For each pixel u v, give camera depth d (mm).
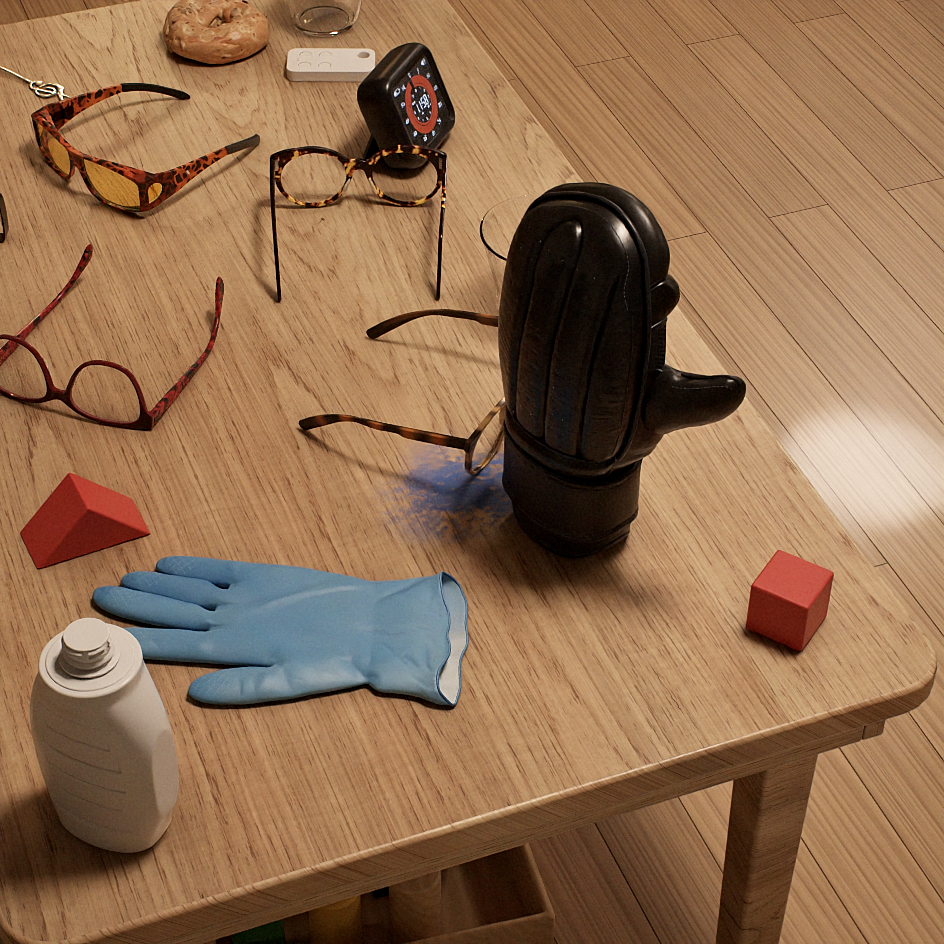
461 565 1401
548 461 1344
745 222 2387
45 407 1518
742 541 1421
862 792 1776
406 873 1295
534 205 1306
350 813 1246
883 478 2068
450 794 1257
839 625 1364
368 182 1733
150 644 1331
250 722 1298
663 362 1294
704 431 1505
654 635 1356
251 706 1308
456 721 1300
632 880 1706
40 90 1828
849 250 2349
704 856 1724
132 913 1192
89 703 1138
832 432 2119
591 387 1282
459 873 1699
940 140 2515
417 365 1557
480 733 1293
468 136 1785
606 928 1671
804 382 2177
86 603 1372
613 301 1254
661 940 1663
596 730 1296
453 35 1907
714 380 1277
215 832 1235
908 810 1762
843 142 2510
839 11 2738
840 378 2182
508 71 2622
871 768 1795
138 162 1751
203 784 1261
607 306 1257
